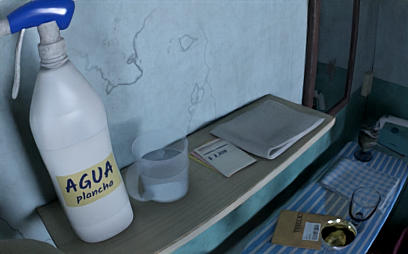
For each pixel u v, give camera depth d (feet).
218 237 2.635
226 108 2.196
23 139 1.187
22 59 1.111
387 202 2.804
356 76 4.195
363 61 4.285
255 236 2.674
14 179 1.167
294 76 2.767
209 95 2.031
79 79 0.954
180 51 1.748
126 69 1.525
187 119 1.944
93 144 1.011
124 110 1.580
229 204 1.386
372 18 4.203
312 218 2.804
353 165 3.505
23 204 1.216
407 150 3.546
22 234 1.214
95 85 1.418
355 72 4.110
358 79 4.314
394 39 4.316
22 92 1.144
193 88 1.908
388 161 3.514
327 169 3.544
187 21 1.720
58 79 0.887
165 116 1.799
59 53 0.886
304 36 2.723
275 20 2.339
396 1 4.071
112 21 1.394
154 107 1.721
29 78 1.157
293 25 2.545
